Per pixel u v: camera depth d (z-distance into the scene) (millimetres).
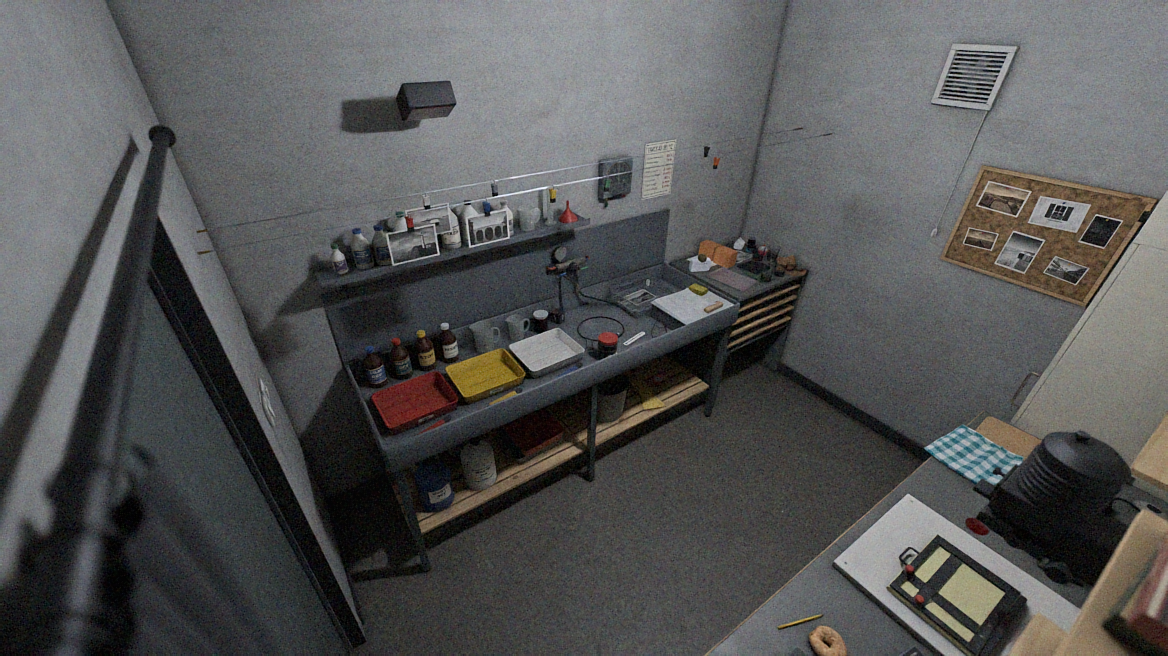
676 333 2637
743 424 3318
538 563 2469
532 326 2866
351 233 2106
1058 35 2030
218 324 1330
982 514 1247
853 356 3245
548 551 2524
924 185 2601
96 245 634
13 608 287
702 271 3272
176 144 1652
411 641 2158
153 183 767
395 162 2074
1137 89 1900
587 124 2516
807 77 2941
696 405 3477
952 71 2328
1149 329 1663
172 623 290
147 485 333
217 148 1718
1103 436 1850
